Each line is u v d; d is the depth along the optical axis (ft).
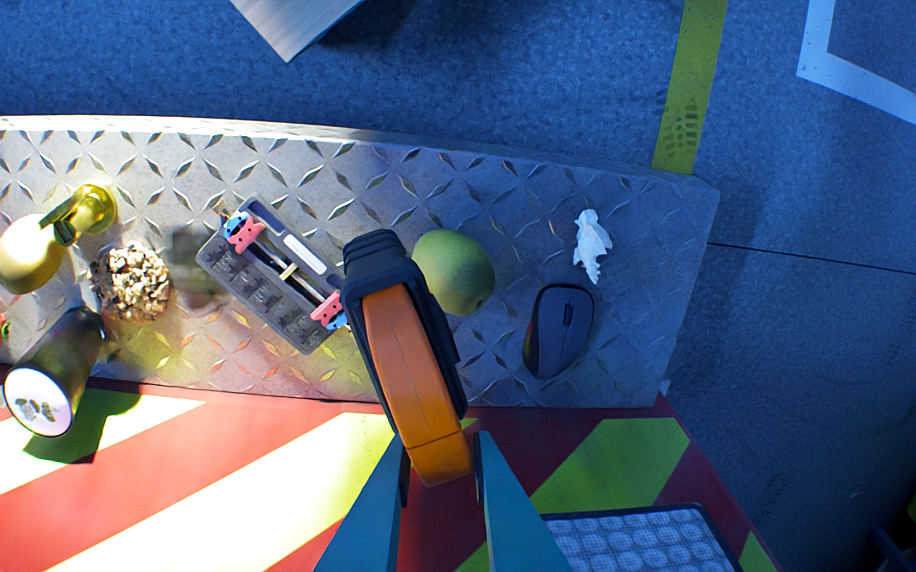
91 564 1.217
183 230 1.762
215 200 1.744
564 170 1.893
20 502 1.303
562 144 3.766
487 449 0.670
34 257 1.479
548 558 0.473
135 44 3.034
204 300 1.868
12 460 1.431
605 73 3.610
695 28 3.556
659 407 2.398
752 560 1.618
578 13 3.422
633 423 2.265
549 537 0.503
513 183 1.884
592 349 2.199
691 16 3.517
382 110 3.497
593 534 1.541
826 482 5.929
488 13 3.347
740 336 4.684
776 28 3.624
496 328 2.092
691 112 3.803
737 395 4.967
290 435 1.895
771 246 4.368
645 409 2.371
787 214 4.272
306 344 1.945
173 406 1.890
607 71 3.606
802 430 5.392
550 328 2.002
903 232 4.593
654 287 2.133
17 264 1.438
